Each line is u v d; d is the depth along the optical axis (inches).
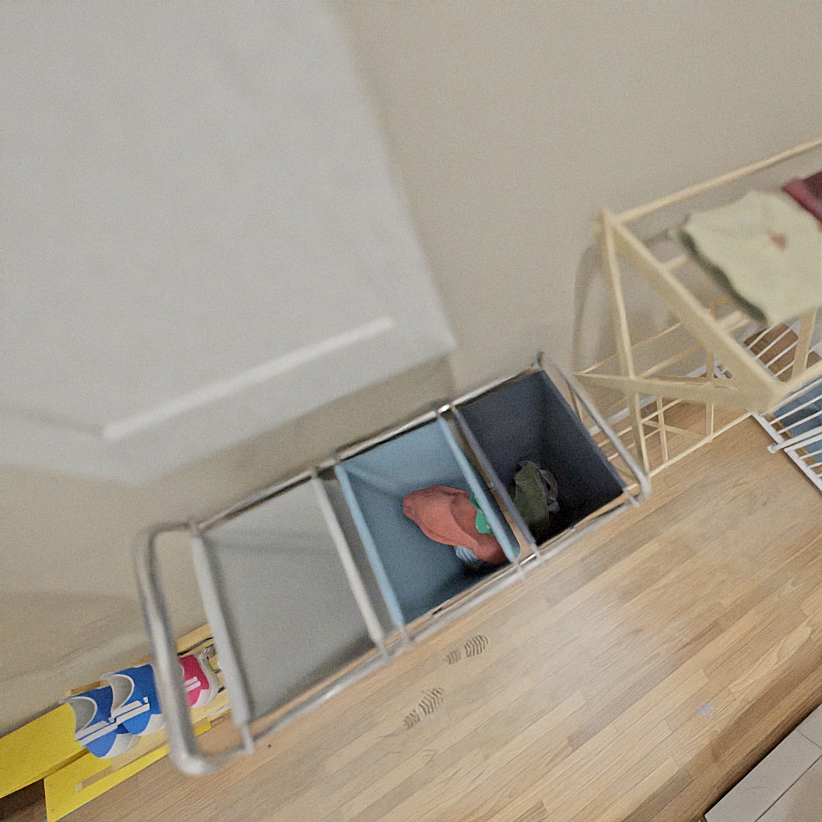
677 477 49.02
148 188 5.02
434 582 22.01
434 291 9.18
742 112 13.18
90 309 5.85
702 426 52.28
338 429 16.87
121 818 33.29
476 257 12.39
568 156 10.92
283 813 33.96
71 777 30.39
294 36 4.42
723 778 36.58
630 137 11.52
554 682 39.10
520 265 13.89
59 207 4.74
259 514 17.01
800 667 40.81
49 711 29.64
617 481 17.33
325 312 8.23
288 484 17.04
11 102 3.91
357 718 37.04
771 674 40.40
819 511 48.12
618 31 8.71
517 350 19.44
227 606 15.14
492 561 24.66
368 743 36.29
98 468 8.36
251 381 8.54
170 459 9.30
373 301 8.68
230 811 33.83
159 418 8.07
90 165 4.57
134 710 25.45
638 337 27.64
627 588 43.19
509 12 7.34
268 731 13.26
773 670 40.56
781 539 46.40
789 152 15.27
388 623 15.65
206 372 7.94
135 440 8.24
